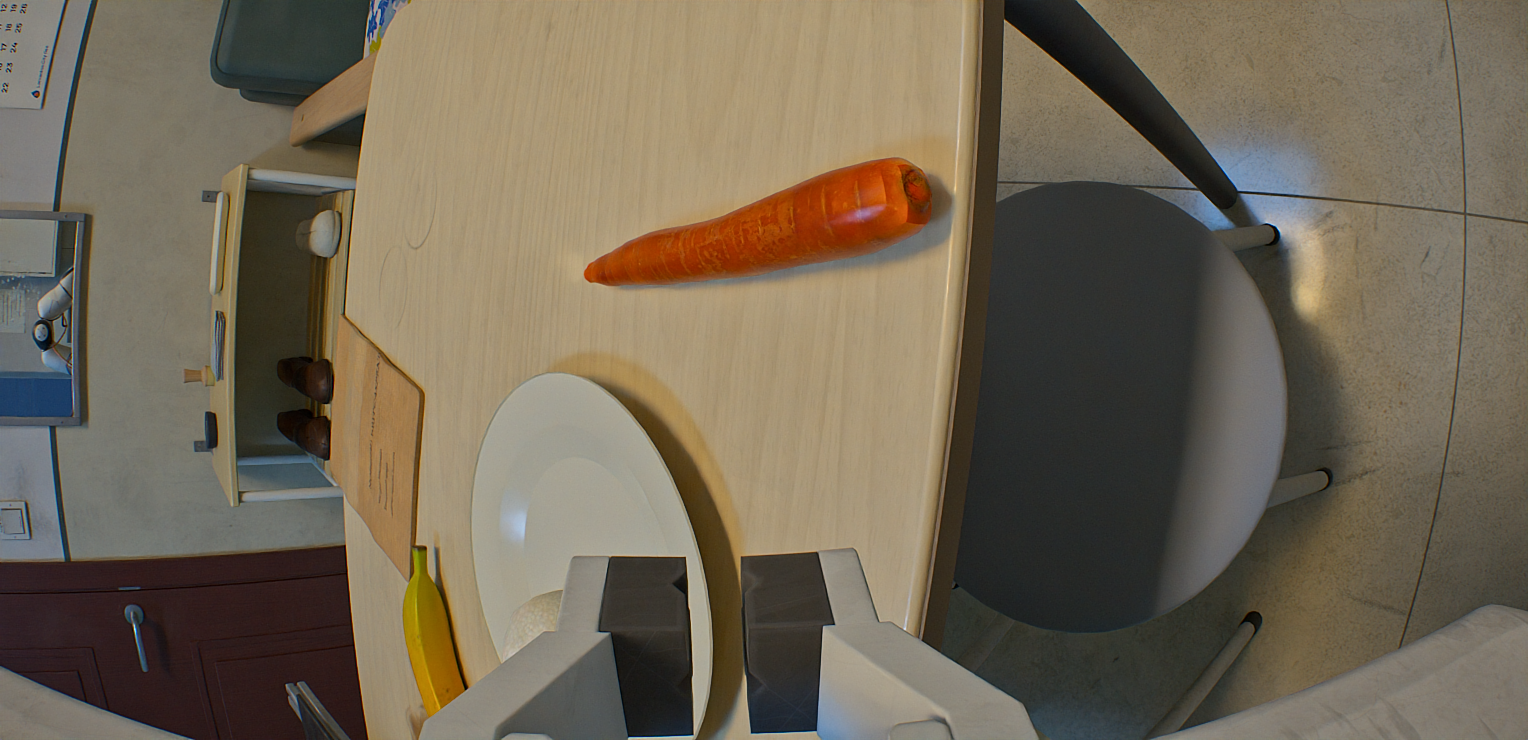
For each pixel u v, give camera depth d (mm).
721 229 270
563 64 385
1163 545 452
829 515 267
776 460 283
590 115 366
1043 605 507
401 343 522
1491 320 581
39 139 989
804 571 93
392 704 577
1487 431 581
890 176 223
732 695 297
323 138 1440
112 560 1185
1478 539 577
